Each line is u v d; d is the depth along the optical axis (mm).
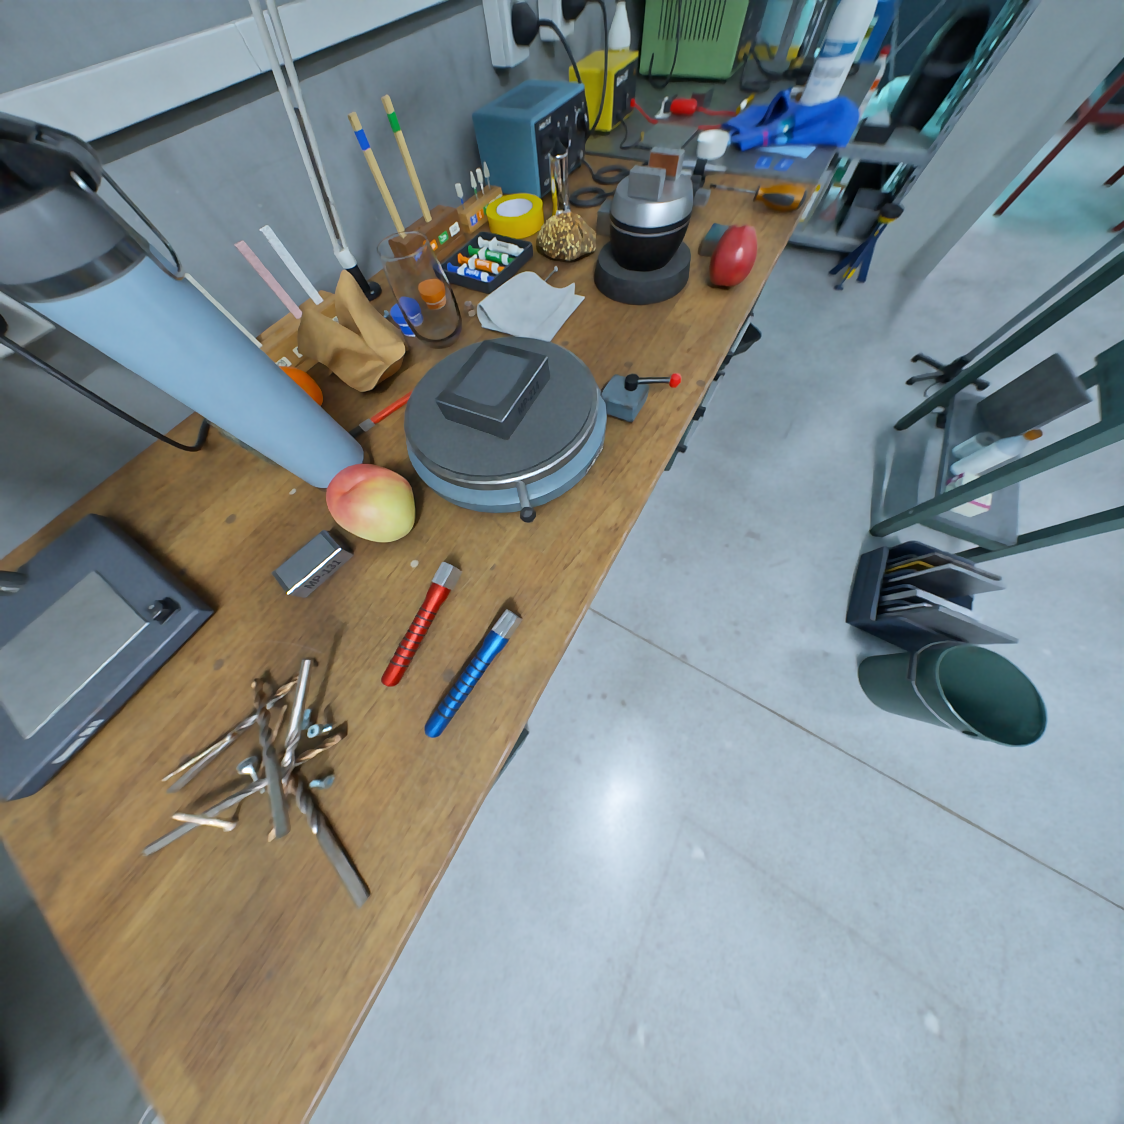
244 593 305
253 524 338
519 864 855
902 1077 671
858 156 1523
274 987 194
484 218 573
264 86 362
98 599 289
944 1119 646
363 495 256
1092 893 760
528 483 290
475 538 312
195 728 258
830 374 1503
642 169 355
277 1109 174
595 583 285
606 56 587
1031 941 736
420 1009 759
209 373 206
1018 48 1169
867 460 1295
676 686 1005
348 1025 185
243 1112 175
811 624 1052
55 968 242
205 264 382
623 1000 742
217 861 221
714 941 771
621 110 699
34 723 248
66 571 306
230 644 285
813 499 1240
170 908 213
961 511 958
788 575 1125
